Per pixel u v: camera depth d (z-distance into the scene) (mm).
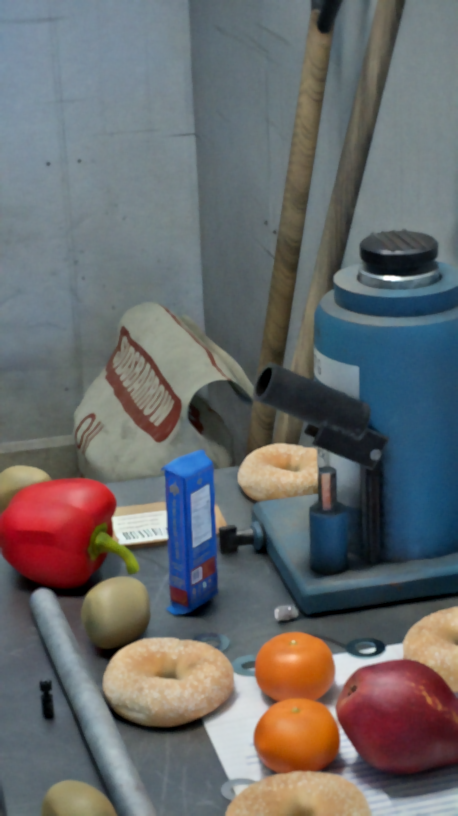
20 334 3390
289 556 1259
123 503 1417
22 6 3173
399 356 1192
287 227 2222
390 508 1235
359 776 1031
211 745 1071
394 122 2088
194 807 1010
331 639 1190
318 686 1097
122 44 3239
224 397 3356
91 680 1113
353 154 1712
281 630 1205
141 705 1085
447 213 1937
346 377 1214
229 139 3027
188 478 1191
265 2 2651
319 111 2179
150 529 1357
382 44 1679
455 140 1883
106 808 942
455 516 1248
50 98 3243
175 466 1196
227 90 2995
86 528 1255
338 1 2101
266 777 1034
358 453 1201
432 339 1190
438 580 1231
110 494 1275
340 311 1219
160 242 3389
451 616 1162
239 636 1199
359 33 2186
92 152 3297
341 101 2304
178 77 3284
